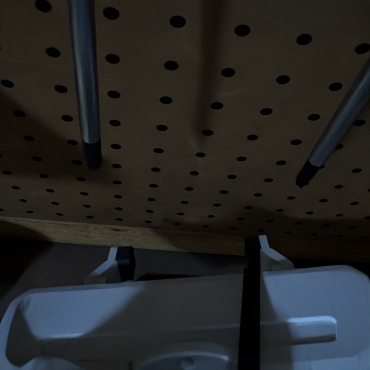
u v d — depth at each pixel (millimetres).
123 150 250
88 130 127
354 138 230
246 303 206
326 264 483
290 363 179
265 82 189
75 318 214
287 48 169
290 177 277
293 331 198
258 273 231
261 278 228
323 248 435
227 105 206
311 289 218
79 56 103
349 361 177
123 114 216
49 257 440
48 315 217
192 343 177
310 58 174
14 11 154
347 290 214
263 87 192
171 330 204
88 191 308
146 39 167
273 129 225
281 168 265
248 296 211
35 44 171
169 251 462
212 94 199
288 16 154
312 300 211
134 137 236
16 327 207
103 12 155
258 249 266
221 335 200
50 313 218
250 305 204
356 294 211
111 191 307
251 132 228
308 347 186
